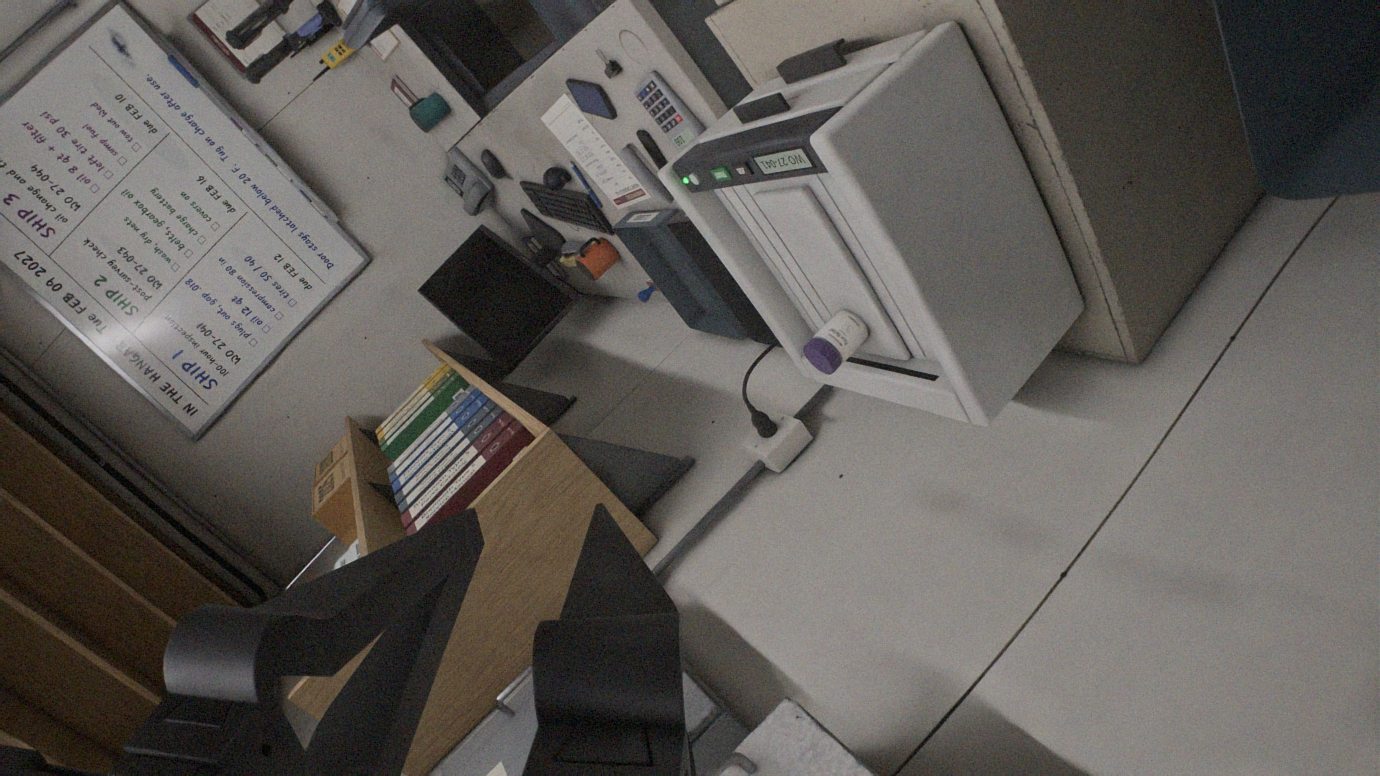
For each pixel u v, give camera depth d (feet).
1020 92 2.193
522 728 3.250
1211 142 2.592
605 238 6.272
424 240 8.199
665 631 0.308
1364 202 2.497
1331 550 1.813
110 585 5.997
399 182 7.890
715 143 2.829
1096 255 2.500
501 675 4.033
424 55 5.737
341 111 7.396
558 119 4.875
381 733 0.440
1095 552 2.378
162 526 7.866
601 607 0.378
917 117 2.158
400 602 0.457
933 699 2.431
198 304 7.340
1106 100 2.281
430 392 6.425
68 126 6.277
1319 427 2.062
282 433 8.172
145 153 6.657
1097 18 2.163
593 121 4.508
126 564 7.170
